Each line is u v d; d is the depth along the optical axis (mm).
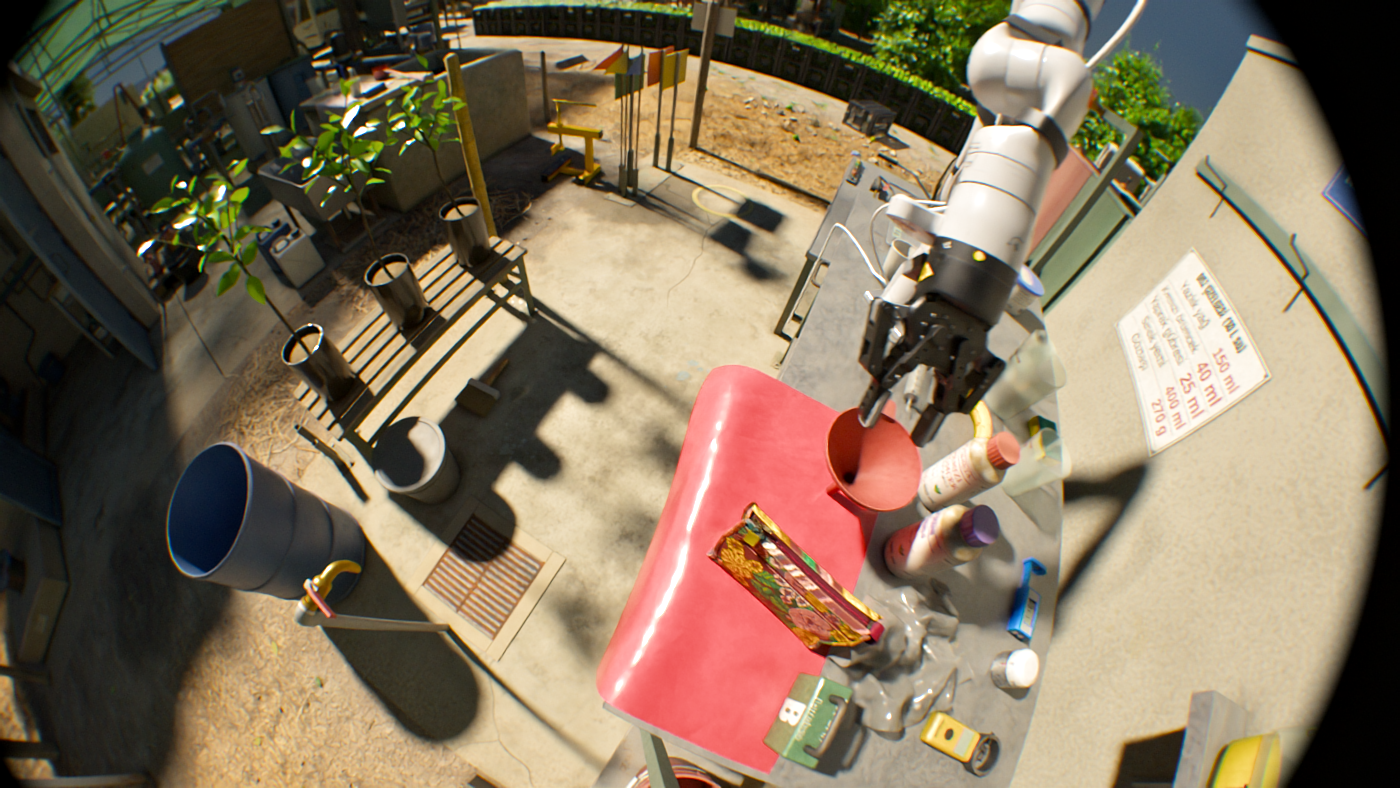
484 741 981
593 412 1581
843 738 399
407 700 1009
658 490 1448
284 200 1806
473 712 1025
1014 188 194
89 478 1064
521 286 1632
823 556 522
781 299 1967
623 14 4302
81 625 664
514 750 979
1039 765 342
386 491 1353
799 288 1577
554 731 1025
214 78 1884
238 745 751
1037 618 470
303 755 818
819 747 315
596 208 2245
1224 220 250
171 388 1449
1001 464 424
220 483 844
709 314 1874
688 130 2922
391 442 1198
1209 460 282
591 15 4478
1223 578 191
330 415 1100
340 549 1083
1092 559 491
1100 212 737
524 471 1444
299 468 1351
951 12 4771
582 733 1030
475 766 933
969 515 381
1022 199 194
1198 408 326
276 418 1442
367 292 1837
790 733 356
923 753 379
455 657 1106
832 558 521
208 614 976
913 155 3377
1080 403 693
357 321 1738
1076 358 752
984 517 375
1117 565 423
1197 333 345
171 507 657
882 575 511
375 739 917
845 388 665
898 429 483
